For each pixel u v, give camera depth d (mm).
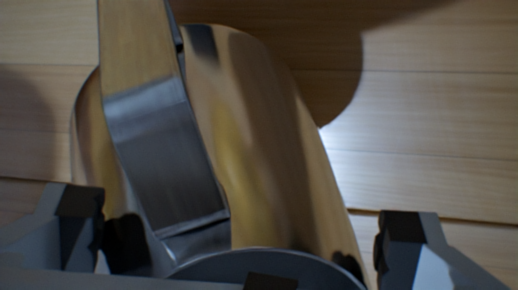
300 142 236
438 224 207
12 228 188
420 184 368
